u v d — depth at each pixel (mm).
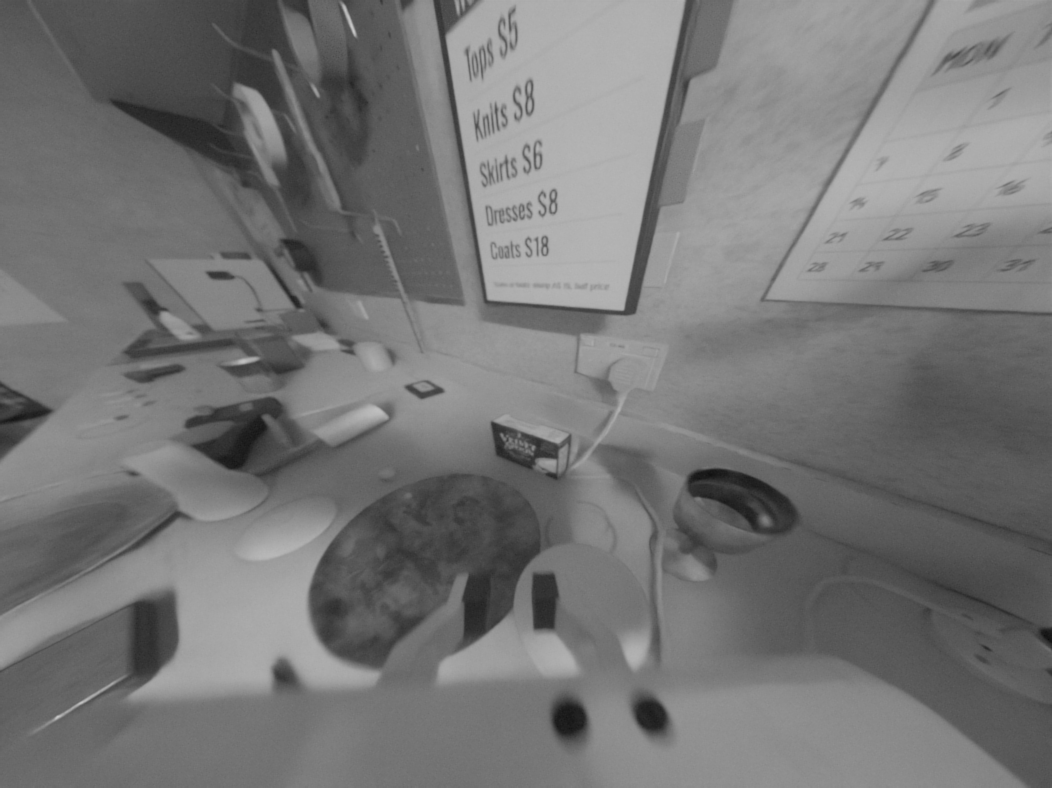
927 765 51
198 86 614
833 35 140
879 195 155
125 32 476
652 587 233
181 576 249
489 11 191
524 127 218
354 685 63
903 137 141
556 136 207
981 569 206
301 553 267
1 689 169
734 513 219
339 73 295
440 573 244
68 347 1354
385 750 51
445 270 437
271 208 856
